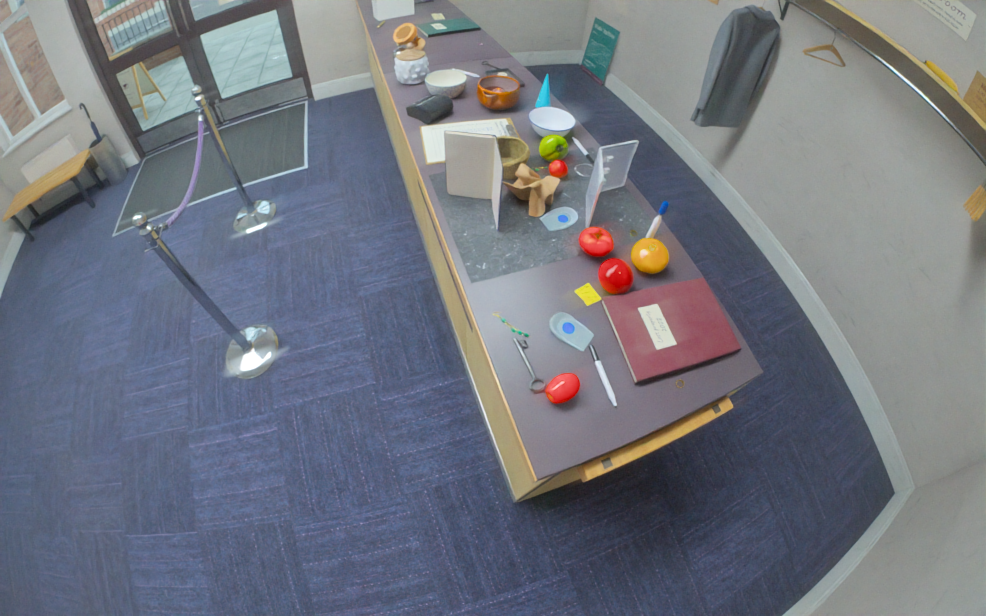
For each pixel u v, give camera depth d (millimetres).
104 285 1979
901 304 1275
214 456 1470
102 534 1131
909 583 565
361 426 1607
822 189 1653
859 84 1180
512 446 1076
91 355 1684
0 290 1883
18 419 1342
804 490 1378
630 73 2978
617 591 1221
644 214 1081
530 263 968
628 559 1296
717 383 792
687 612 1135
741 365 816
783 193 1946
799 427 1567
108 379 1614
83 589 914
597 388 791
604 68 3219
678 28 2250
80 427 1425
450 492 1466
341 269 2071
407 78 1451
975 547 363
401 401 1678
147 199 2451
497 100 1309
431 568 1287
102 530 1143
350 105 3054
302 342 1821
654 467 1514
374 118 2918
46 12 1205
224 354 1762
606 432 738
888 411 1384
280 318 1892
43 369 1578
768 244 2160
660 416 754
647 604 1177
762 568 1196
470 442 1586
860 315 1562
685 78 2411
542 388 784
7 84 1672
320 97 3135
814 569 1136
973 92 492
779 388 1697
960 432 870
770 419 1606
